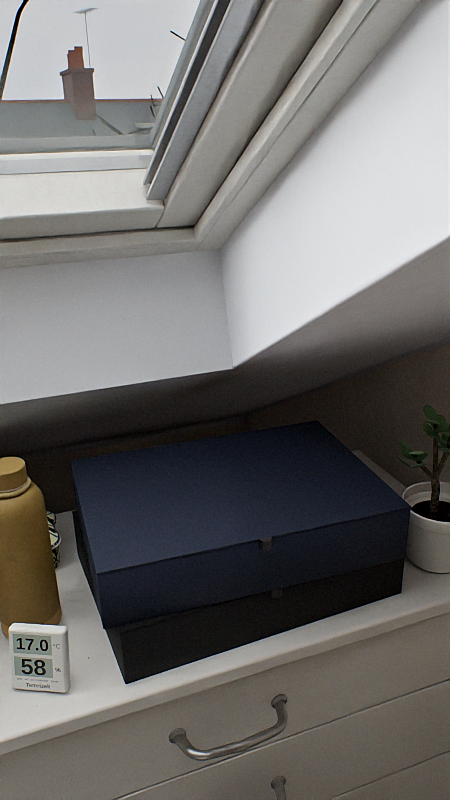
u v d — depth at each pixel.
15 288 0.783
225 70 0.524
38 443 1.484
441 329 0.915
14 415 0.918
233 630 0.756
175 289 0.850
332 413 1.419
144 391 0.941
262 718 0.809
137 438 1.827
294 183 0.642
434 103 0.441
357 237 0.553
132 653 0.709
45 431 1.238
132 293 0.831
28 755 0.697
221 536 0.723
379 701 0.880
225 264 0.852
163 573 0.694
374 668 0.852
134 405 1.098
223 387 1.096
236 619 0.752
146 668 0.724
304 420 1.554
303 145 0.614
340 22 0.452
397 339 0.927
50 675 0.704
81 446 1.773
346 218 0.565
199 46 0.517
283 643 0.773
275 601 0.766
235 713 0.788
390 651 0.852
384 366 1.203
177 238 0.805
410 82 0.460
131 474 0.852
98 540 0.720
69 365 0.812
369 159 0.520
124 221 0.762
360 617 0.810
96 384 0.825
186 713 0.759
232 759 0.815
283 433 0.954
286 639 0.779
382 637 0.836
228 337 0.879
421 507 0.912
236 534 0.725
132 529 0.738
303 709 0.830
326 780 0.899
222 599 0.732
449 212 0.444
